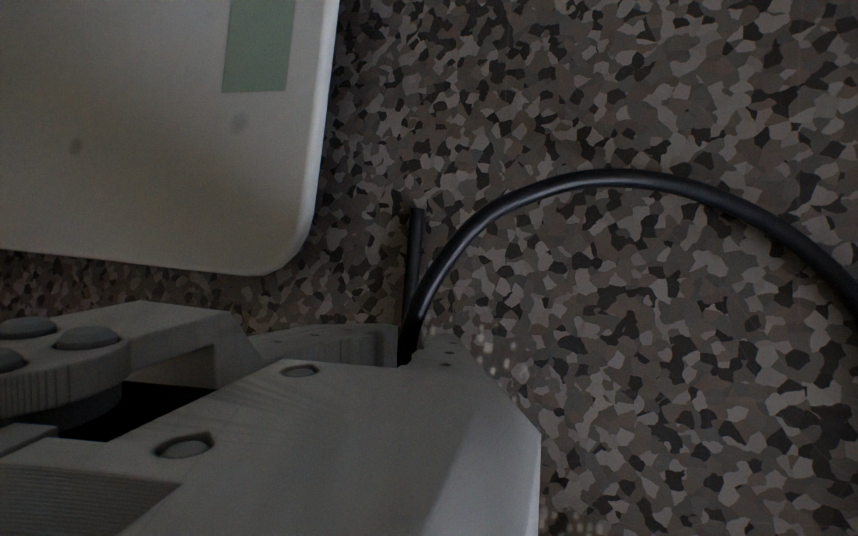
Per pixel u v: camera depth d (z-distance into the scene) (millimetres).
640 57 152
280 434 53
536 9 165
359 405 60
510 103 165
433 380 68
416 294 125
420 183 174
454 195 169
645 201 148
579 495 147
